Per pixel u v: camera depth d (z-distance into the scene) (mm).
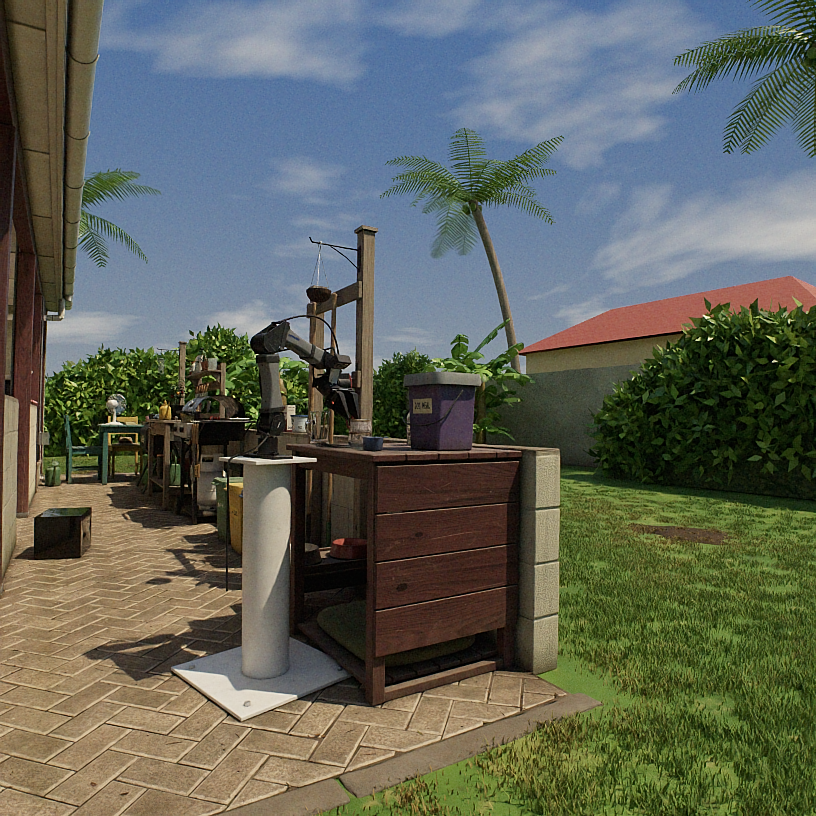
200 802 1191
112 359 12584
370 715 1581
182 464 4887
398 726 1525
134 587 2741
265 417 1851
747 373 6738
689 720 1563
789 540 4012
